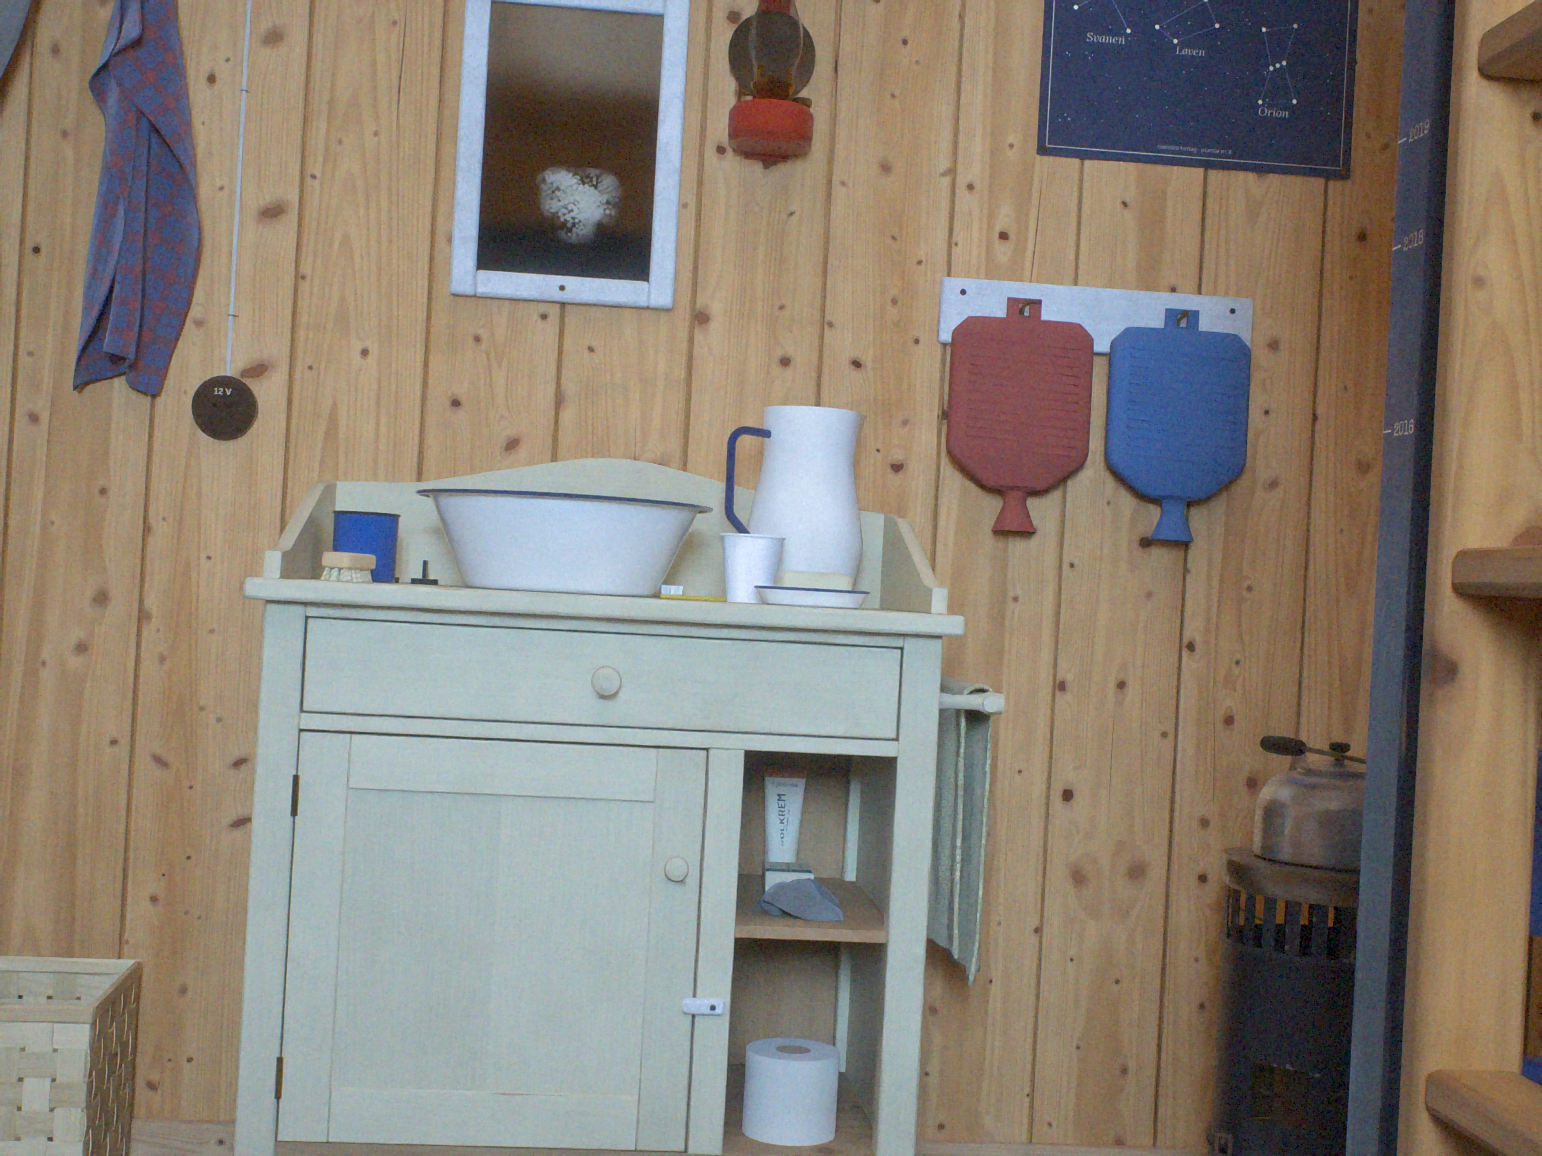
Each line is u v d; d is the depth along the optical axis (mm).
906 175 2586
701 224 2565
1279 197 2636
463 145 2506
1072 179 2608
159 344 2473
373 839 2084
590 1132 2100
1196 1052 2621
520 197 2523
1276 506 2634
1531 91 984
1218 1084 2166
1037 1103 2604
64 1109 2181
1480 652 981
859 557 2392
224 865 2497
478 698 2090
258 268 2504
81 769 2480
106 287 2410
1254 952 2107
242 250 2502
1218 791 2625
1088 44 2609
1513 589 911
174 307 2473
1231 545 2628
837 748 2129
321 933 2073
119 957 2491
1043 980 2606
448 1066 2091
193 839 2494
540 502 2124
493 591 2062
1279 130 2634
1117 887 2611
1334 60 2642
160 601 2492
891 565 2462
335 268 2513
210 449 2497
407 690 2082
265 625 2068
